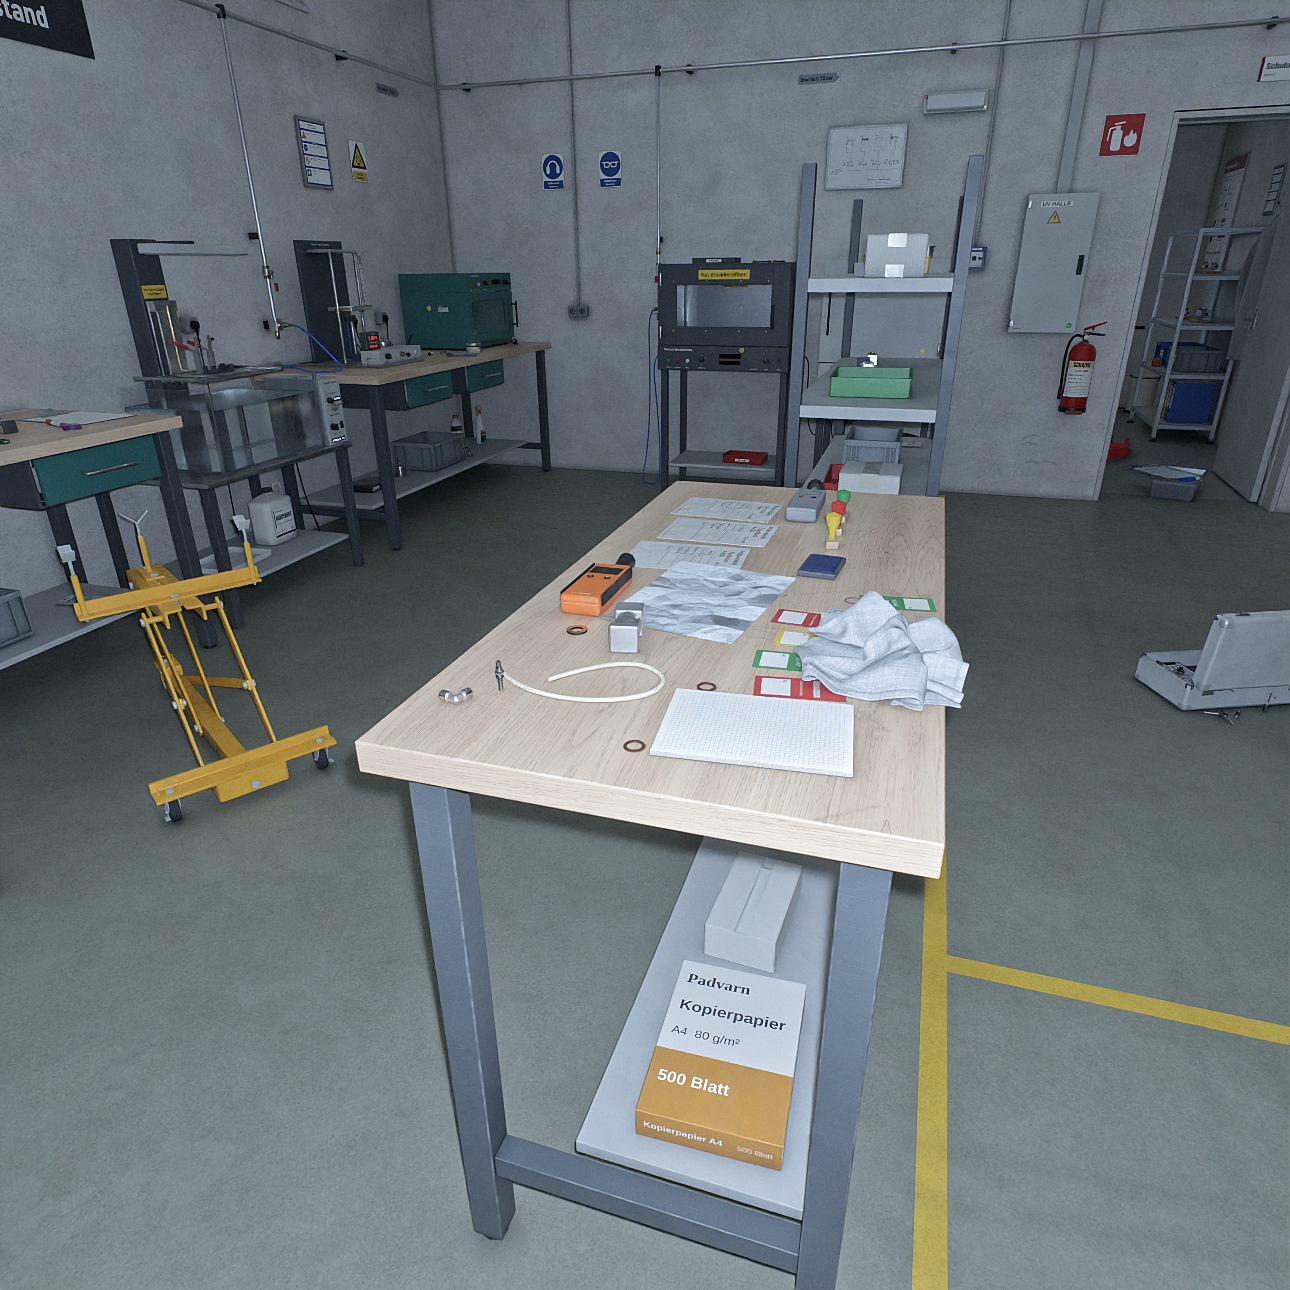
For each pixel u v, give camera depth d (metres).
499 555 4.447
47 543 3.425
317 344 4.593
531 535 4.774
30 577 3.375
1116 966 1.810
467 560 4.377
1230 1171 1.400
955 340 2.288
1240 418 5.608
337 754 2.635
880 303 4.670
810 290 2.352
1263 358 5.339
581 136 5.428
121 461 2.875
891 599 1.310
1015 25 4.545
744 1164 1.190
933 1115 1.497
